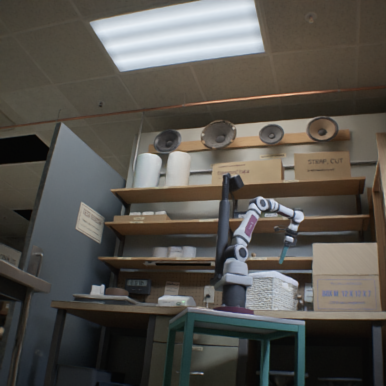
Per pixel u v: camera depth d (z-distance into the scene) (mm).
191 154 3411
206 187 2916
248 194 2953
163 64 3210
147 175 3122
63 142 2834
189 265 2727
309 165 2750
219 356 1987
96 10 2784
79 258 2878
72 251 2817
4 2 2756
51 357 2236
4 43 3129
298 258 2499
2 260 1054
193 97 3554
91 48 3122
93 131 4171
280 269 2712
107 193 3274
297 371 1514
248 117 3732
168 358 1763
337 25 2698
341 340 2420
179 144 3358
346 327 2087
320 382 2411
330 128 3059
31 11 2821
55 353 2245
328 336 2422
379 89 3211
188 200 3138
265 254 2868
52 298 2587
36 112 3952
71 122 4061
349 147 3037
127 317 2384
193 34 2905
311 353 2501
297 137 3178
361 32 2726
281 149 3194
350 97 3341
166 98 3600
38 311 2461
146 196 3143
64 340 2643
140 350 2816
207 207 3157
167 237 3141
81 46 3109
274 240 2894
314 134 3073
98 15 2821
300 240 2840
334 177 2668
